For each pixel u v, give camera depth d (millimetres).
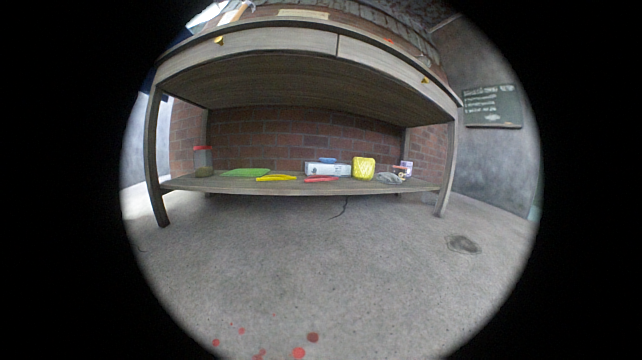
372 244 406
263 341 73
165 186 214
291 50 217
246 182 397
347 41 236
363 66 284
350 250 375
